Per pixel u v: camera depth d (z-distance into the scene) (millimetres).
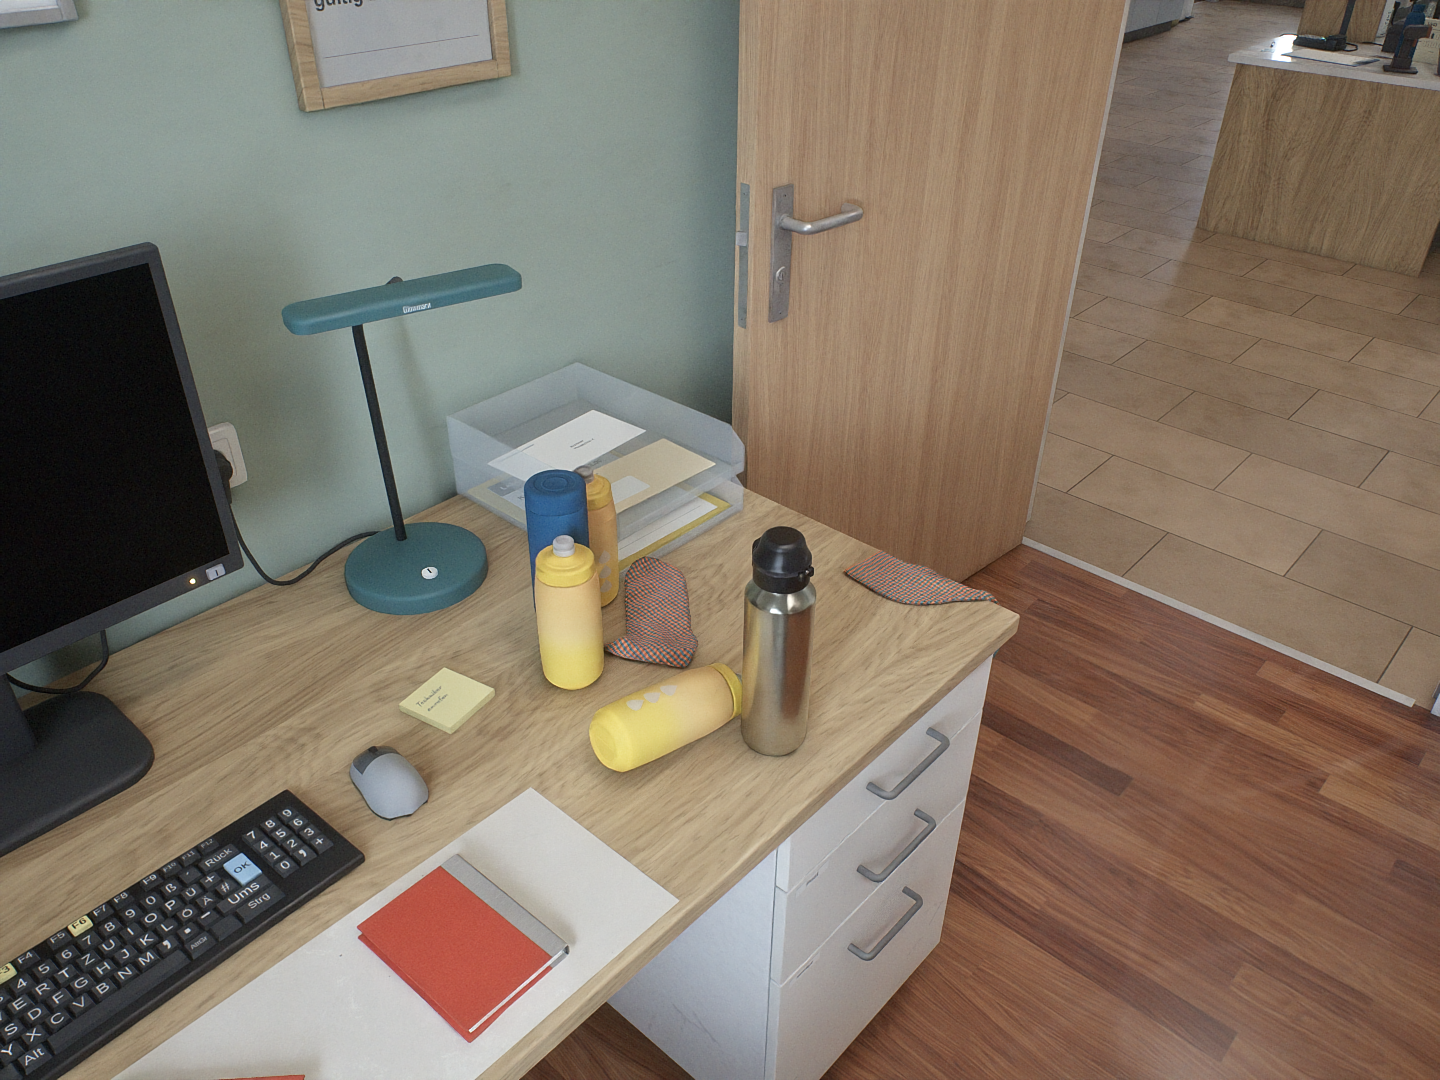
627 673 1331
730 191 1915
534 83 1531
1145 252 4862
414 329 1537
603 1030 1754
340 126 1346
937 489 2490
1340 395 3695
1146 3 9075
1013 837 2092
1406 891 1999
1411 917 1952
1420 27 4372
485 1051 926
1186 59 8632
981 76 1988
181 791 1165
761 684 1160
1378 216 4644
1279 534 2980
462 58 1425
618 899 1056
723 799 1165
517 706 1280
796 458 2075
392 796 1127
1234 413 3575
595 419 1723
